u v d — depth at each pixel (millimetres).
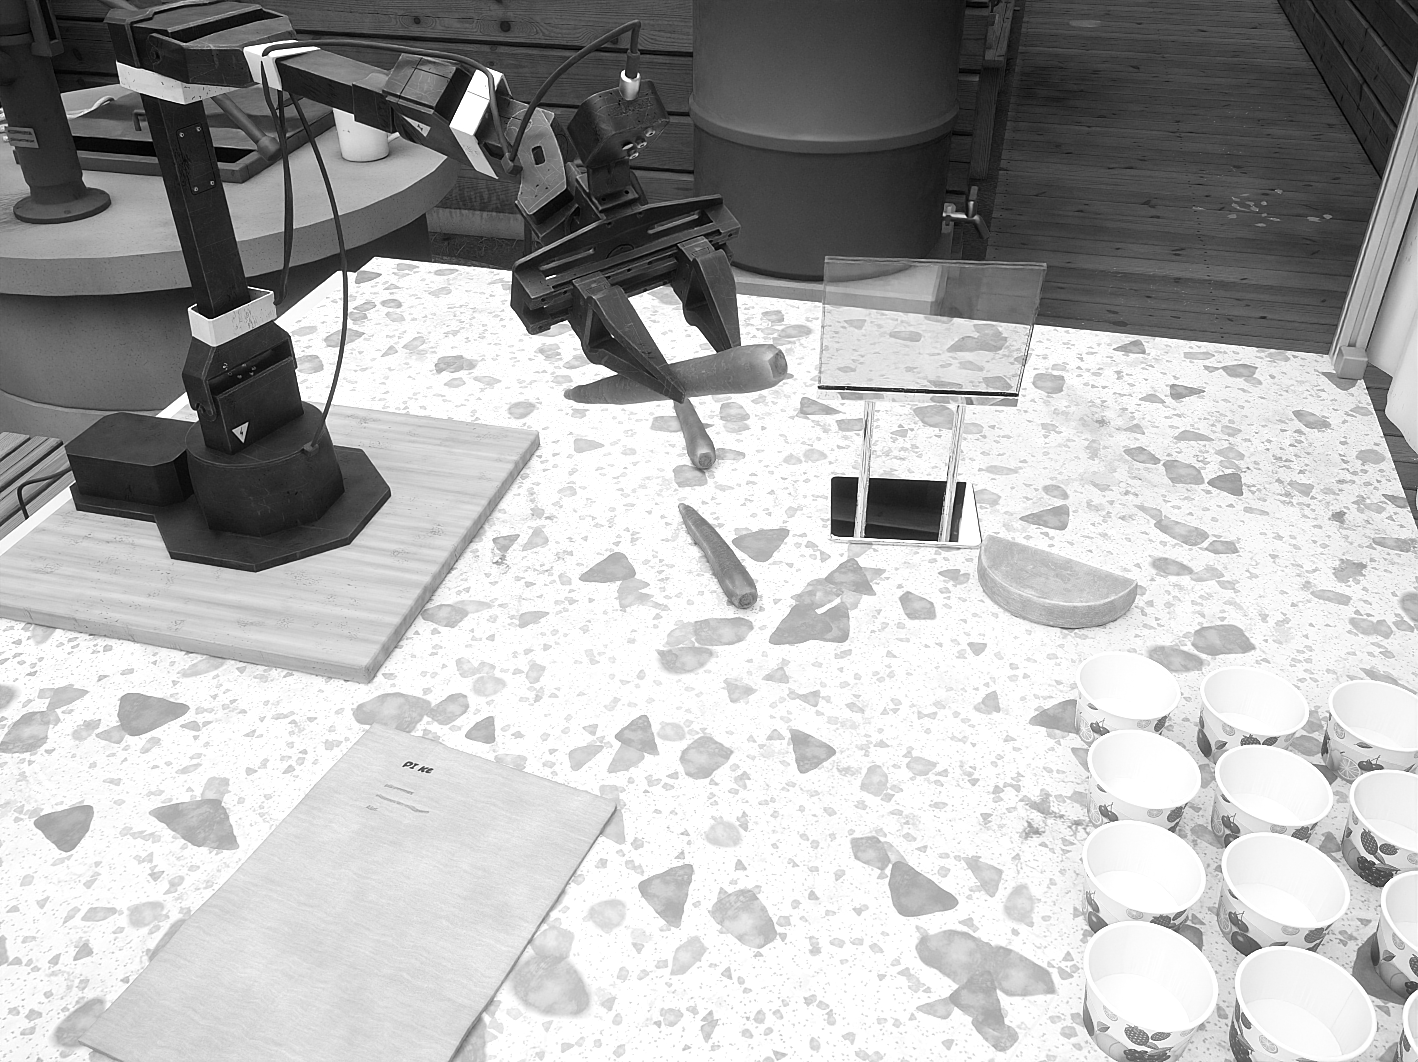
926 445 1326
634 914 831
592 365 1480
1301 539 1182
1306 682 1017
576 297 761
